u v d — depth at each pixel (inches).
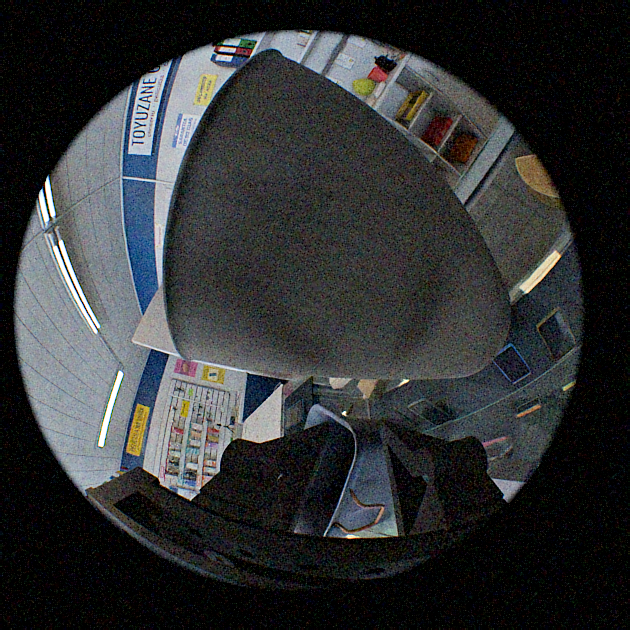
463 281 3.63
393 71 22.65
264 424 40.51
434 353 4.79
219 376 144.64
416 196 2.64
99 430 59.59
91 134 23.69
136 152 42.69
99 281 57.57
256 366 4.86
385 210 2.52
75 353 46.99
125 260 74.12
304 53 22.58
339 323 3.42
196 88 31.35
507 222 30.13
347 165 2.15
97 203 41.94
